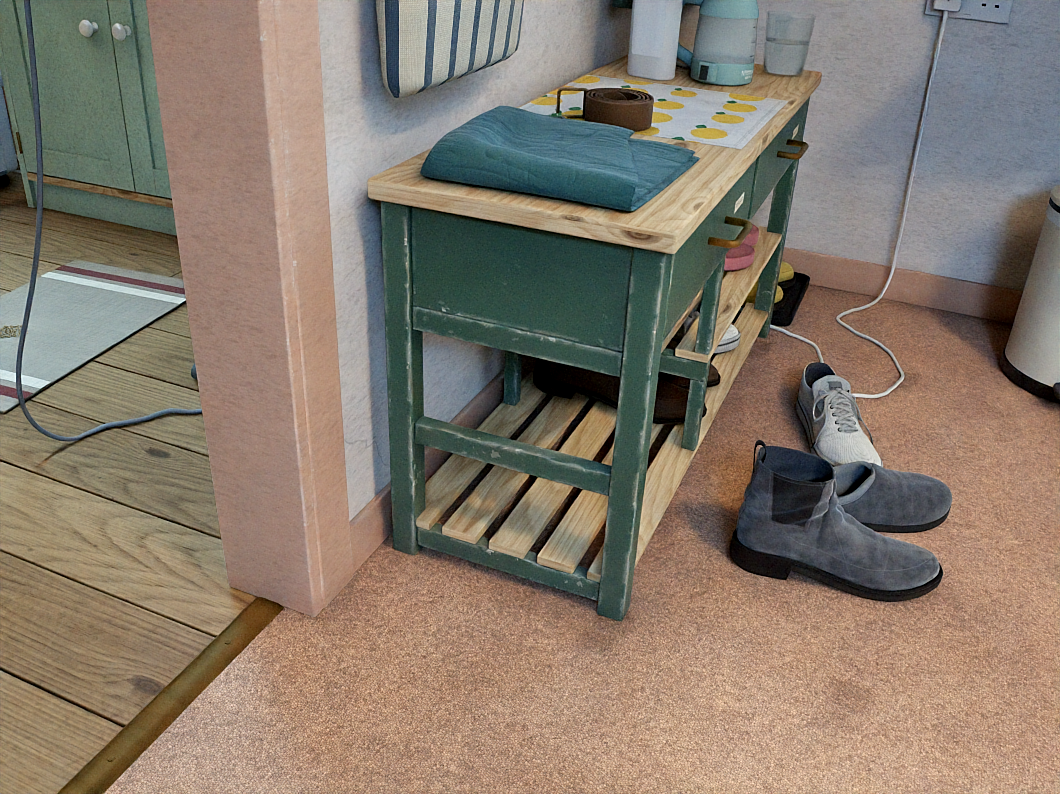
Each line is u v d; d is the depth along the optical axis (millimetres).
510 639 1128
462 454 1149
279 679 1059
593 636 1138
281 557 1118
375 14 988
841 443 1446
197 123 886
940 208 1939
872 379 1733
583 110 1252
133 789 924
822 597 1212
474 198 968
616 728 1018
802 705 1054
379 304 1140
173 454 1437
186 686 1038
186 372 1658
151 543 1254
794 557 1224
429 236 1033
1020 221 1888
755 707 1049
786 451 1224
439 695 1049
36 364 1650
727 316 1430
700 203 978
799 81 1559
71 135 2213
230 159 889
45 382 1596
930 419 1615
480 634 1133
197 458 1430
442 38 984
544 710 1036
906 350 1843
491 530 1307
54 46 2114
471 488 1391
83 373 1642
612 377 1472
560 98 1367
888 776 973
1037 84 1769
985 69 1793
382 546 1268
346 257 1049
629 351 988
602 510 1260
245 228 919
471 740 997
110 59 2056
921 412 1635
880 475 1321
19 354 1316
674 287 996
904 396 1682
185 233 953
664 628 1154
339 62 950
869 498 1314
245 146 875
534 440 1403
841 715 1043
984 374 1768
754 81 1541
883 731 1024
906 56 1839
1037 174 1837
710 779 964
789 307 1985
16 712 999
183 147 905
